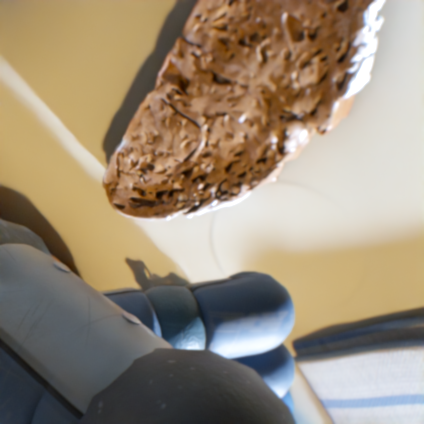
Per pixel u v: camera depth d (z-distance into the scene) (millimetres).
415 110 208
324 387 297
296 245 270
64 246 379
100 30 272
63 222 367
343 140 230
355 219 245
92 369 53
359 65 197
